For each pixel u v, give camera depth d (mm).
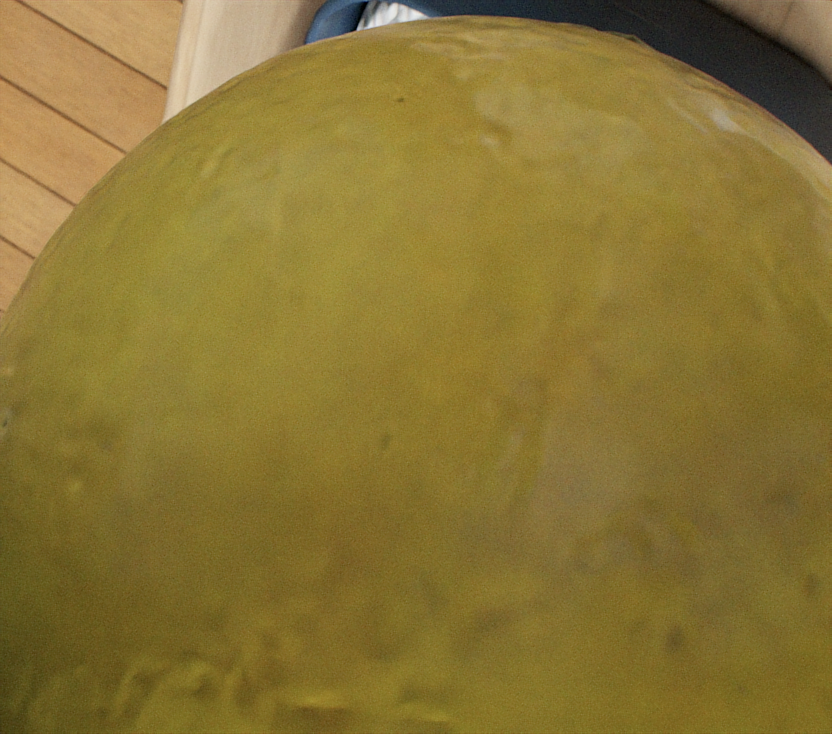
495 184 117
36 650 119
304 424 113
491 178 117
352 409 112
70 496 119
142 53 1617
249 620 112
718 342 113
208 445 115
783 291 117
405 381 112
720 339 113
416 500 110
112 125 1675
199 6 555
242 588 112
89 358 121
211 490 114
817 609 112
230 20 551
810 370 115
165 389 117
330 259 116
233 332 116
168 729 113
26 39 1686
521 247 114
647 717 110
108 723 115
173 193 124
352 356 113
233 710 112
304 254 117
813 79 451
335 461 112
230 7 549
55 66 1681
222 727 112
